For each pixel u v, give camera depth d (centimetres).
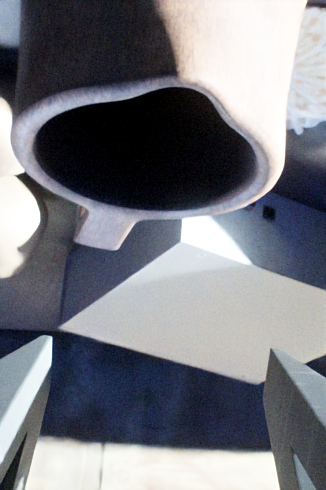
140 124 44.1
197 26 33.6
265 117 35.0
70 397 98.5
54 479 94.5
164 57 32.5
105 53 33.6
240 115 33.9
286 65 37.9
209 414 97.3
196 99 44.6
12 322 97.8
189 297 73.1
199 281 70.6
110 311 76.4
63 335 101.9
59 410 97.9
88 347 101.4
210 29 33.9
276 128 35.8
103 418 97.4
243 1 35.5
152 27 33.5
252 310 74.5
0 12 56.4
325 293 71.0
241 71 34.3
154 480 94.3
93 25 34.5
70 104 34.0
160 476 94.5
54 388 99.0
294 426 14.3
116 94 33.1
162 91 45.4
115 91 33.1
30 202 69.8
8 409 12.8
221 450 95.3
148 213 41.9
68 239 81.1
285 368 15.0
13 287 90.3
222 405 97.8
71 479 94.4
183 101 44.8
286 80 38.0
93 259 77.9
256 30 35.8
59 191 40.5
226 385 98.8
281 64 37.3
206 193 41.1
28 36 37.1
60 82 33.9
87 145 42.2
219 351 82.4
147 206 41.8
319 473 13.1
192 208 41.3
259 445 96.0
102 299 74.5
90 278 77.3
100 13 34.6
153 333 79.8
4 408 12.8
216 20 34.3
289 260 69.9
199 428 96.7
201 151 42.6
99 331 80.2
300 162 68.4
